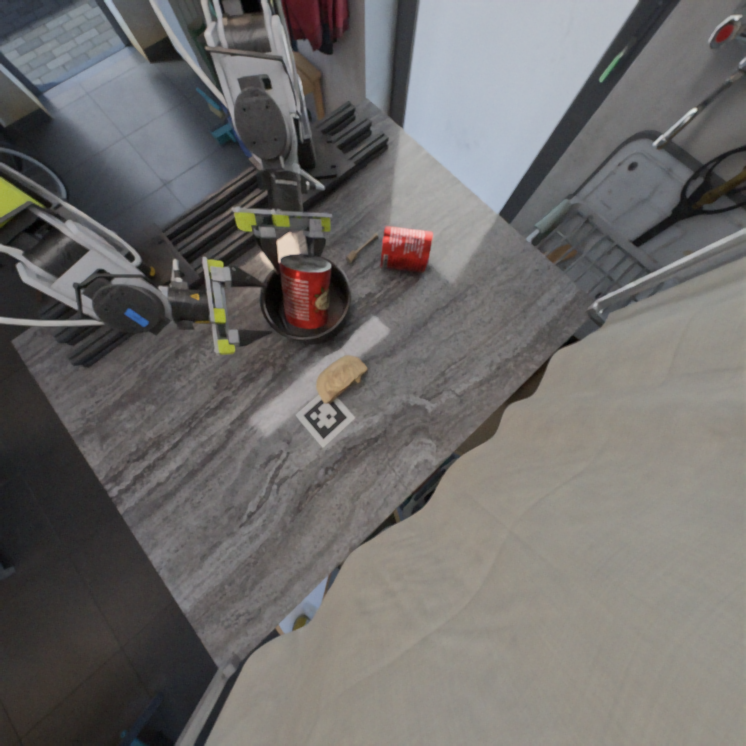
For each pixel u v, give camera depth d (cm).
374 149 60.1
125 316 26.2
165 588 124.1
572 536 20.4
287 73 25.6
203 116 180.2
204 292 35.8
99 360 52.5
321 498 47.7
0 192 23.0
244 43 25.5
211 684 39.7
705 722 10.3
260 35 25.3
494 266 57.1
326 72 129.1
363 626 28.8
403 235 48.5
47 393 51.2
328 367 49.4
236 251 55.4
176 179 169.8
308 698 26.6
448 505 40.0
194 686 116.6
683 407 22.2
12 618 121.4
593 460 26.9
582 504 22.6
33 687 116.3
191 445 49.4
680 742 10.5
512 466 35.3
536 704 15.4
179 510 47.1
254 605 44.3
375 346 53.4
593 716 13.1
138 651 119.1
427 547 36.0
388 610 29.2
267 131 25.4
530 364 52.8
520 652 18.0
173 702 115.4
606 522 19.8
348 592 35.8
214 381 51.8
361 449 49.4
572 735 13.4
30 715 114.3
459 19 88.9
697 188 59.8
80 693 115.9
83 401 50.9
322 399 48.2
